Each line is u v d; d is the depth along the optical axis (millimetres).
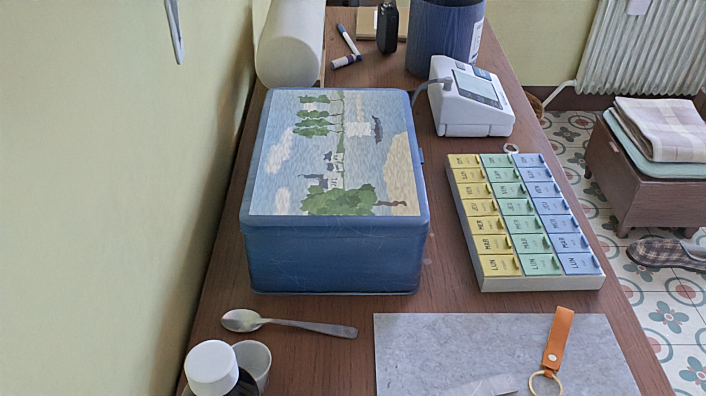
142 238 430
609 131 1952
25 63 270
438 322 547
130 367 407
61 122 305
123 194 392
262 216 516
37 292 282
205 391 356
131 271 408
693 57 2311
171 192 502
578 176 2195
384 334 535
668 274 1798
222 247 626
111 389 374
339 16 1148
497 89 835
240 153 767
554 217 639
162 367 480
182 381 496
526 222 631
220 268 602
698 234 1948
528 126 834
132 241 409
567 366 511
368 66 976
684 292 1741
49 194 293
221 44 706
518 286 578
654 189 1756
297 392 490
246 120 834
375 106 672
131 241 407
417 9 885
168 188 494
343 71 960
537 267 578
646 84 2367
